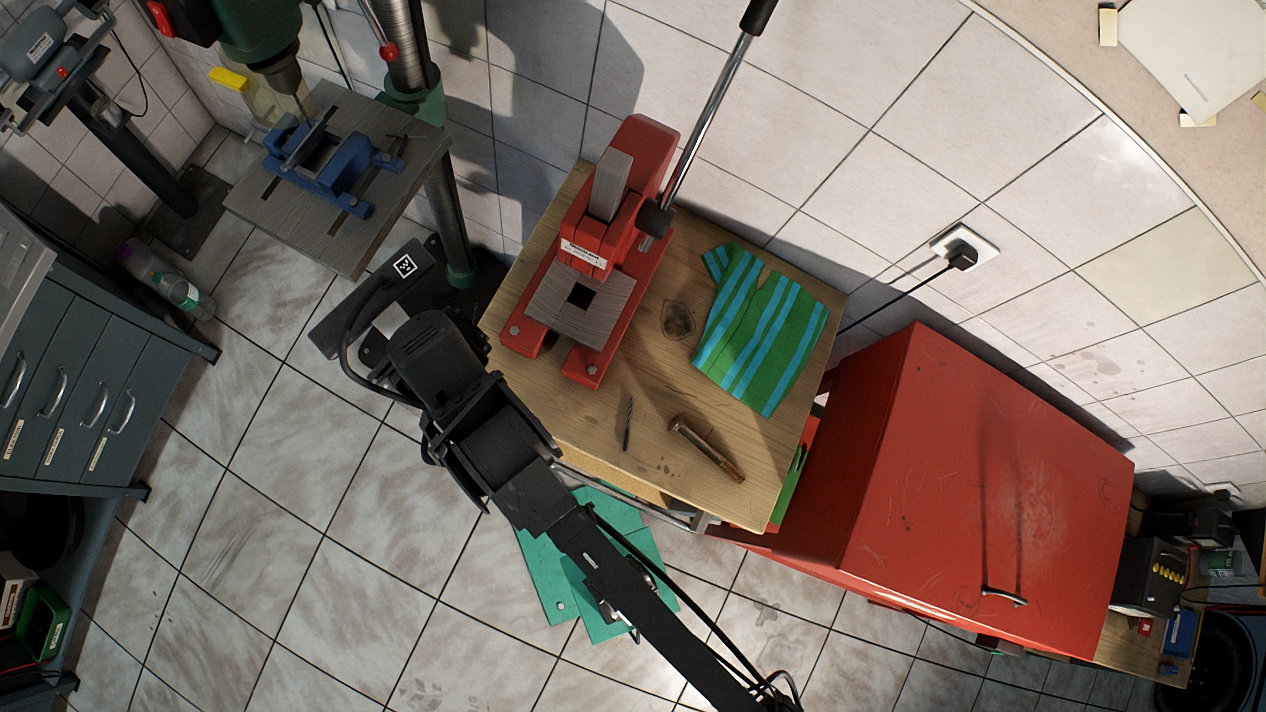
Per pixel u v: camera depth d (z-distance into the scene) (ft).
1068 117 1.644
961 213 2.401
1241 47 0.964
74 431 3.342
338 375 5.367
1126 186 1.712
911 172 2.353
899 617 5.504
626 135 2.198
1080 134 1.670
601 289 3.047
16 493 3.752
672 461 3.039
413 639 4.755
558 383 3.066
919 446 2.895
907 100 2.019
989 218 2.326
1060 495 2.962
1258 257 1.473
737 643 5.206
